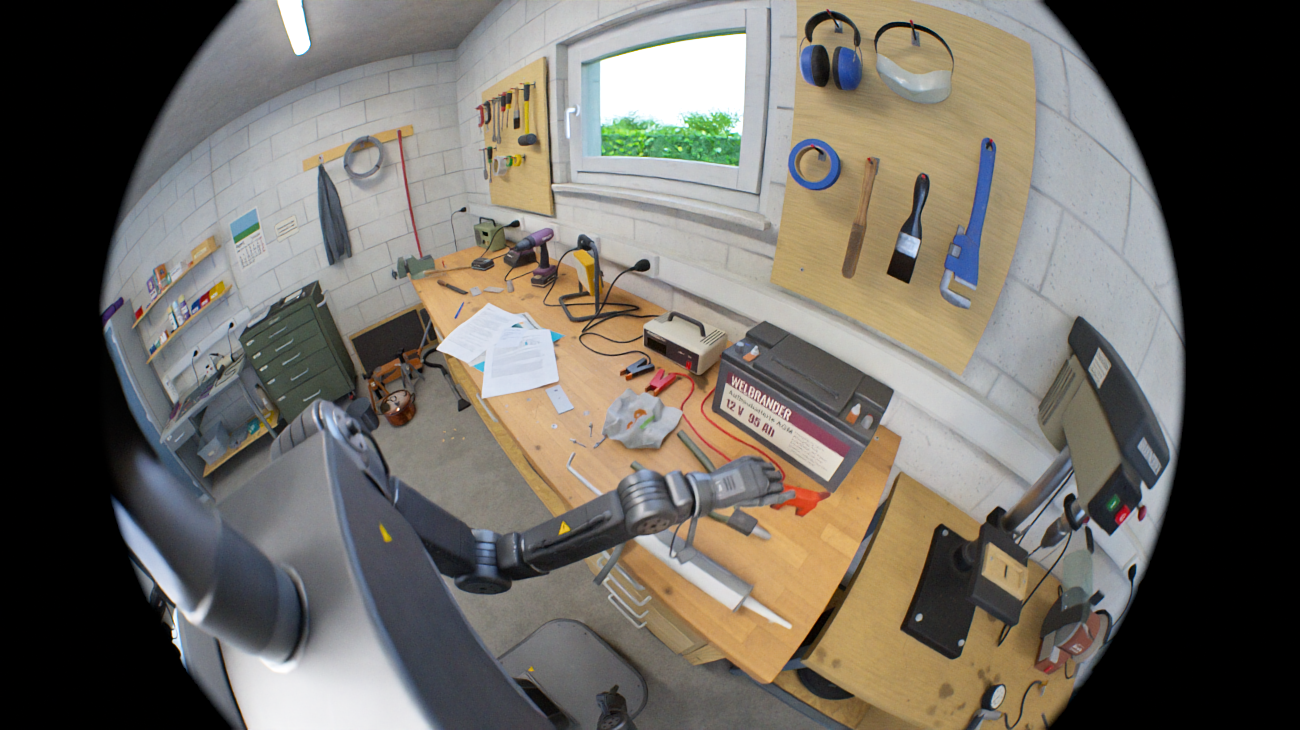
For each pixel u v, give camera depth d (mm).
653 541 495
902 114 380
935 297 505
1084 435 165
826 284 699
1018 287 356
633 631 1054
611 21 735
